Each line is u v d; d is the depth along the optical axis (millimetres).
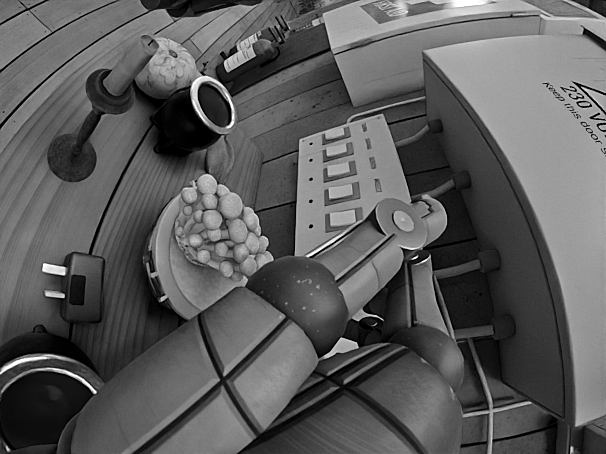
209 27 1602
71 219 151
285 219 434
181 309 167
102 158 191
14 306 81
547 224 111
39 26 348
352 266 50
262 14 2953
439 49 251
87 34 598
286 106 645
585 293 77
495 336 164
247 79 933
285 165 509
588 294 75
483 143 185
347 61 390
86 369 75
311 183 384
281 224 433
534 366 107
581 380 54
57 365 60
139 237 227
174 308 164
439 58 241
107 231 189
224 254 160
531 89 156
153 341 207
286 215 438
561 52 146
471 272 248
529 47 177
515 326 152
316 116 548
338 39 381
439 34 307
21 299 89
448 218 296
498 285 197
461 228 280
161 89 230
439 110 295
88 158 168
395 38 333
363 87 445
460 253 266
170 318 240
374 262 52
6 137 339
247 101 810
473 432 149
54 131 134
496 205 186
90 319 123
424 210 75
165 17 1100
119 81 95
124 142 220
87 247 164
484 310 218
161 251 163
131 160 231
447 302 247
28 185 110
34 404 56
